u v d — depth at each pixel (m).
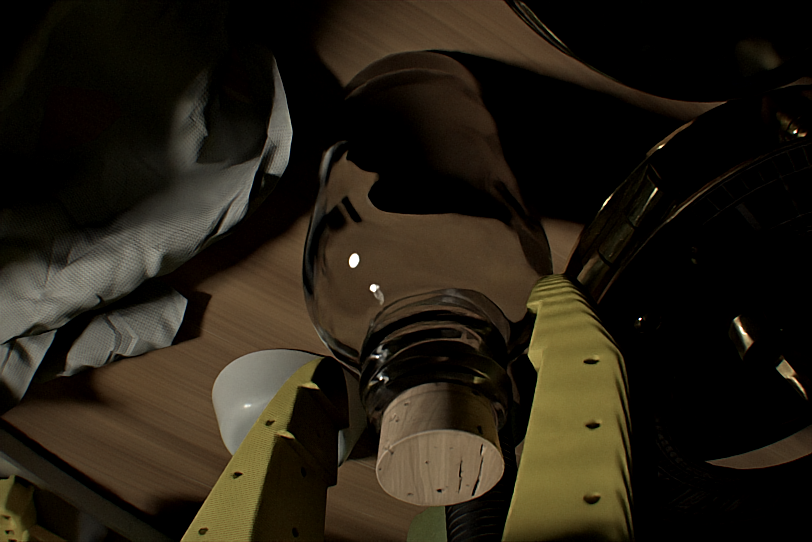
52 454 0.237
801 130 0.135
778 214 0.123
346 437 0.204
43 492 0.232
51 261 0.160
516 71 0.156
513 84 0.158
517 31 0.151
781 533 0.281
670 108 0.161
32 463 0.230
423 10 0.148
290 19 0.149
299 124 0.164
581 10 0.101
